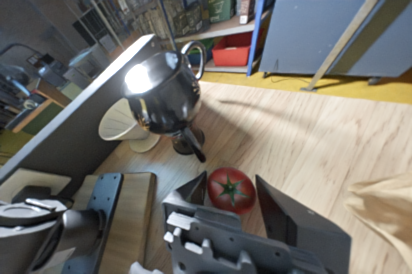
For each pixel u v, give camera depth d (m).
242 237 0.059
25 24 8.100
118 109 0.263
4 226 0.096
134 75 0.126
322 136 0.152
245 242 0.058
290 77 1.215
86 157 0.272
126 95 0.108
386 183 0.093
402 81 0.840
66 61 10.184
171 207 0.091
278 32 0.955
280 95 0.203
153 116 0.111
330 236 0.057
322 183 0.131
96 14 6.793
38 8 7.384
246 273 0.055
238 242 0.060
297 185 0.138
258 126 0.192
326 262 0.059
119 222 0.186
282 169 0.152
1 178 0.192
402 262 0.092
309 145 0.153
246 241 0.058
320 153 0.144
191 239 0.073
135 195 0.199
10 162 0.214
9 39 7.928
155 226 0.179
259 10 0.959
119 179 0.219
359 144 0.135
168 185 0.204
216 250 0.066
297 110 0.180
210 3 1.284
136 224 0.174
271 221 0.092
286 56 1.041
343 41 0.751
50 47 9.264
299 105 0.183
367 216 0.101
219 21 1.362
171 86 0.100
